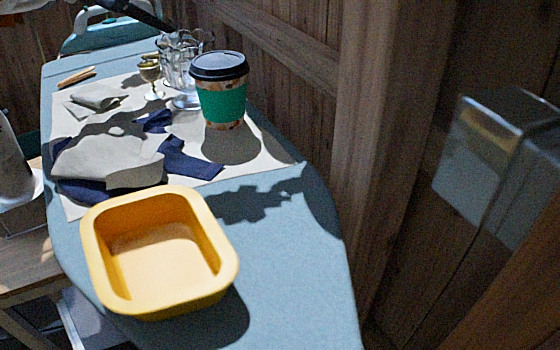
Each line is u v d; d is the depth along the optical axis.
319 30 0.762
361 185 0.574
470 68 0.481
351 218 0.638
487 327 0.414
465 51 0.476
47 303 1.354
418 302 0.798
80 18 0.996
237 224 0.543
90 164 0.580
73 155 0.584
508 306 0.374
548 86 0.387
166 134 0.683
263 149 0.665
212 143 0.679
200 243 0.507
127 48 1.020
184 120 0.733
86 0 0.627
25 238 0.714
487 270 0.582
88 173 0.571
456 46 0.486
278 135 0.696
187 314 0.437
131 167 0.603
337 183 0.638
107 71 0.912
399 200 0.626
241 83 0.648
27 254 0.684
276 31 0.834
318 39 0.779
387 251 0.732
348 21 0.453
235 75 0.622
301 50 0.773
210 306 0.446
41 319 1.297
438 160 0.549
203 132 0.703
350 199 0.618
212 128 0.708
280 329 0.424
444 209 0.635
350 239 0.667
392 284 0.873
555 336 0.475
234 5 0.983
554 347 0.479
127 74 0.891
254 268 0.488
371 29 0.423
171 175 0.618
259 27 0.900
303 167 0.632
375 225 0.648
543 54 0.375
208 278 0.471
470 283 0.629
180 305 0.414
